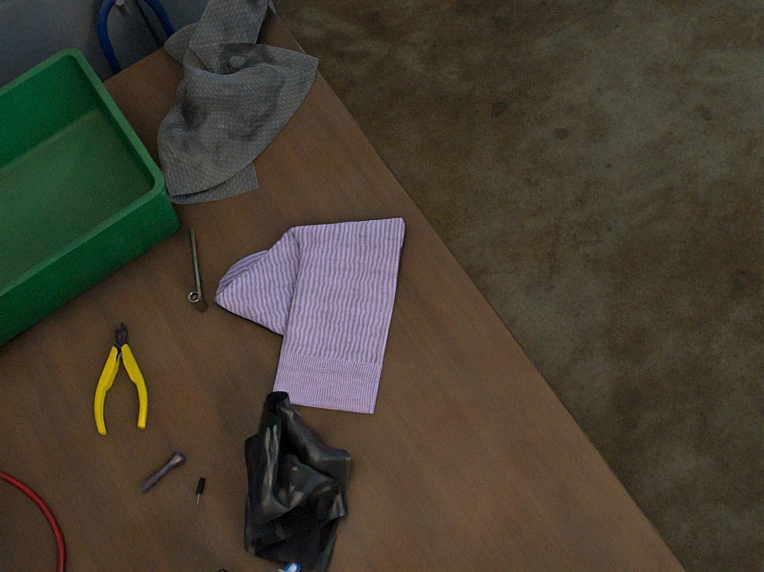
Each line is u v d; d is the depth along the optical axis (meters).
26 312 0.969
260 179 1.030
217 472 0.912
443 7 2.138
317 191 1.015
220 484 0.907
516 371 0.911
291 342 0.937
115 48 1.251
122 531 0.902
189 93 1.027
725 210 1.865
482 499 0.870
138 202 0.932
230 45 1.061
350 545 0.870
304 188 1.018
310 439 0.860
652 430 1.722
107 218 1.032
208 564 0.880
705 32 2.024
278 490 0.847
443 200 1.954
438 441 0.896
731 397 1.726
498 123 2.006
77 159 1.066
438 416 0.905
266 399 0.884
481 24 2.107
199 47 1.043
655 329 1.793
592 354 1.790
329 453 0.862
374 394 0.917
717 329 1.777
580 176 1.934
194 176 1.024
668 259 1.842
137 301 0.993
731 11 2.036
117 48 1.253
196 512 0.900
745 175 1.887
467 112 2.026
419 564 0.855
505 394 0.904
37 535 0.912
